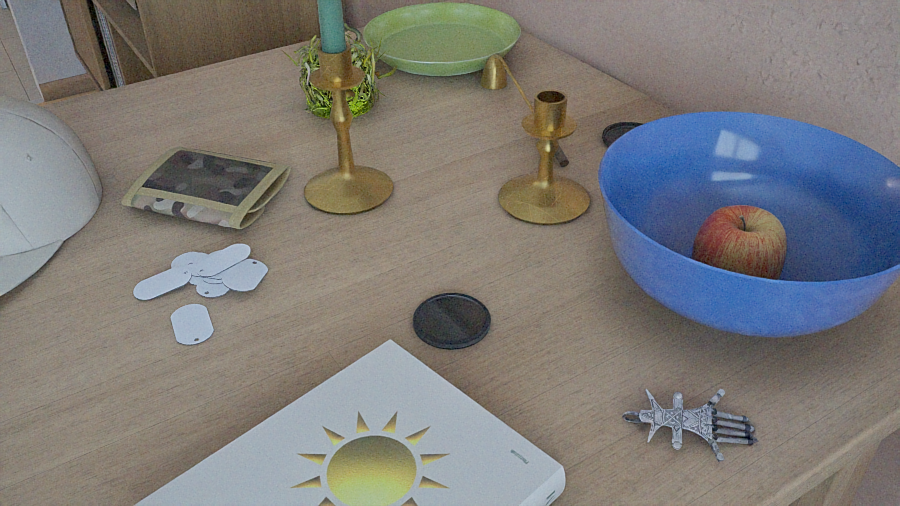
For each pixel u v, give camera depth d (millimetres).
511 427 552
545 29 1120
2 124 702
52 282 689
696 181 721
